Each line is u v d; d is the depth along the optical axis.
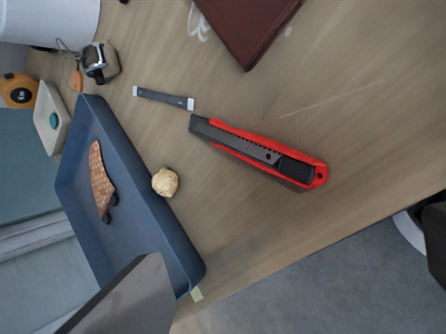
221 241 0.299
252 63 0.229
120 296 0.061
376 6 0.171
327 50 0.193
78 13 0.350
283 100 0.221
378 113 0.180
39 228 1.403
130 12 0.327
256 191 0.256
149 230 0.387
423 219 0.068
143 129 0.356
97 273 0.474
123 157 0.347
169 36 0.292
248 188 0.261
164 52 0.302
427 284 0.879
